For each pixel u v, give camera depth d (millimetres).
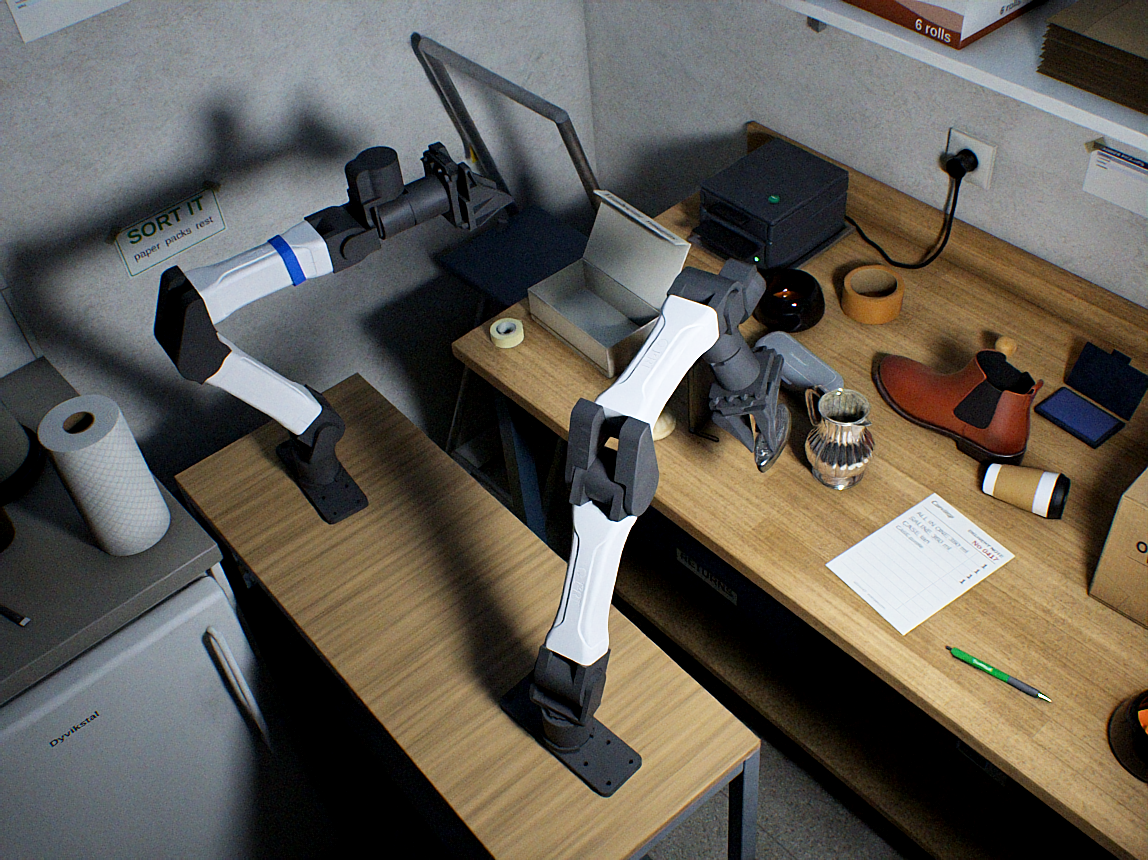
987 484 1733
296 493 1915
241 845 2140
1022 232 2003
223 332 2357
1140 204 1809
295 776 2145
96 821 1856
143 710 1804
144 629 1754
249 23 2069
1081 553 1680
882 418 1885
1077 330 1989
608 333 2065
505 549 1804
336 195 2375
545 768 1551
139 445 2357
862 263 2149
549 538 2914
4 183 1924
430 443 1968
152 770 1884
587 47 2625
